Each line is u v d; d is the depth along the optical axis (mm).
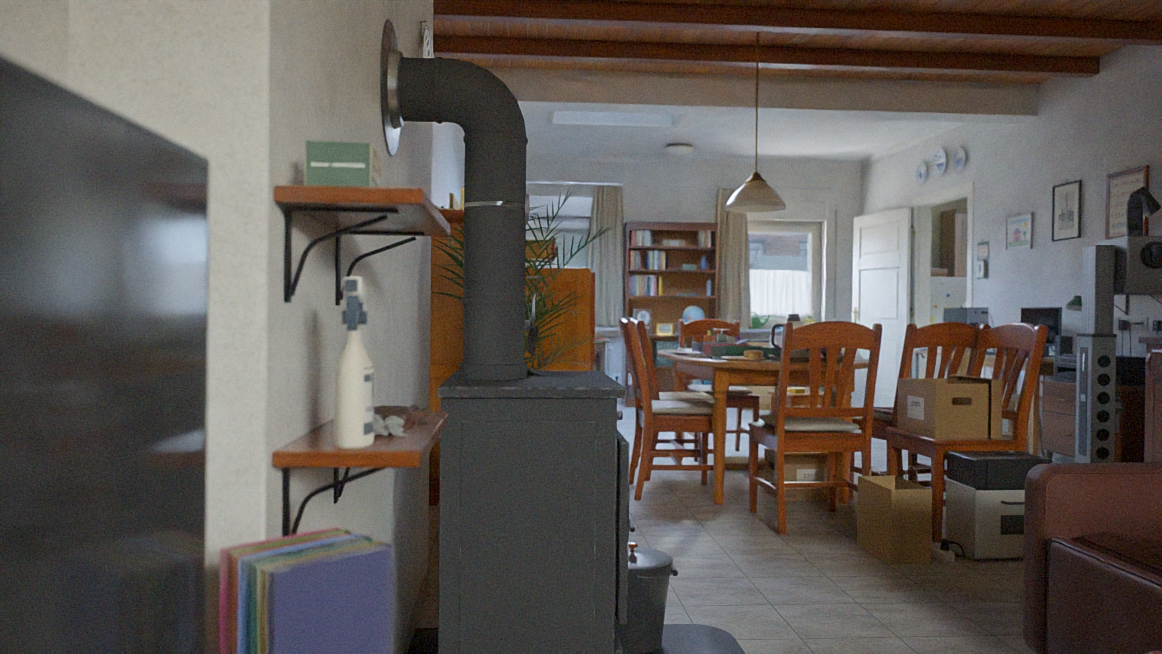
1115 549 2024
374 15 1828
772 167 9556
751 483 4255
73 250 574
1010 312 6675
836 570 3308
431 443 1240
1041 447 5914
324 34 1365
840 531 3915
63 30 1034
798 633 2642
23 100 515
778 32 5249
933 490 3730
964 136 7393
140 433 679
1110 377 4064
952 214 9428
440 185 5988
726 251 9433
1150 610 1797
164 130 1055
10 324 504
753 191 4909
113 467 634
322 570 844
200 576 812
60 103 556
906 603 2932
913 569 3332
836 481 4246
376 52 1858
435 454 4381
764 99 6190
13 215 506
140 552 682
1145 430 4549
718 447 4429
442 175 6135
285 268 1139
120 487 646
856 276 9129
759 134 8230
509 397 1813
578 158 9385
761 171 9548
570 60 5496
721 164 9514
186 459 774
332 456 1093
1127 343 5391
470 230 2027
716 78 6163
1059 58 5649
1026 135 6488
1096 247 4082
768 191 4912
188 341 776
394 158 2141
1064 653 2074
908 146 8441
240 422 1064
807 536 3819
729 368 4434
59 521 560
